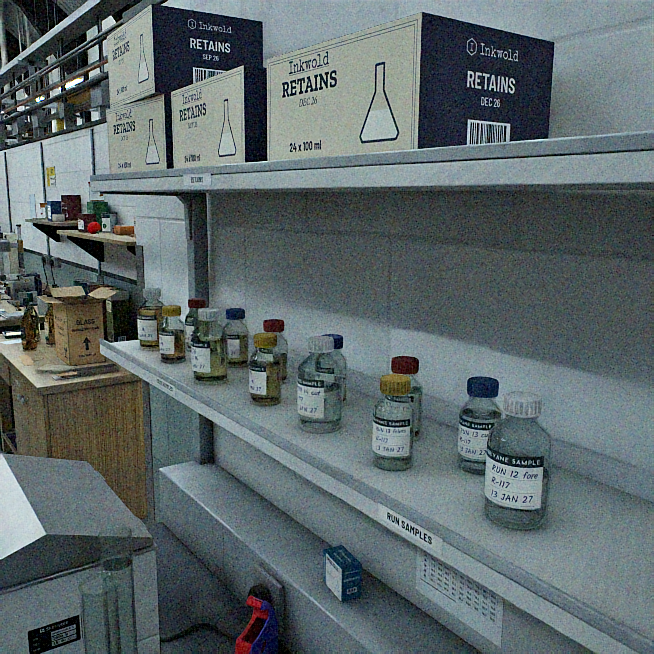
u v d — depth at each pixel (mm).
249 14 1253
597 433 746
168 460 1841
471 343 885
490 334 857
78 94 6406
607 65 692
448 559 598
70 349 3421
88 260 4661
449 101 621
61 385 3112
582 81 716
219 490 1406
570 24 721
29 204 5941
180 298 1657
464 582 920
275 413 955
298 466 793
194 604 1230
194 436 1548
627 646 462
